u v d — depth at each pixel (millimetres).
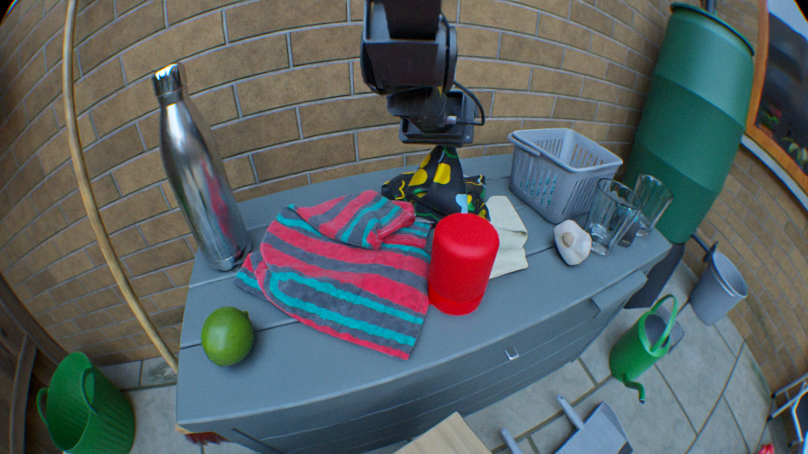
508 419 704
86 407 493
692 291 995
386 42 153
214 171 304
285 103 477
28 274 321
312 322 326
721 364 680
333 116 531
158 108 364
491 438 668
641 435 591
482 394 573
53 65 142
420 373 304
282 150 539
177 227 540
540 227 473
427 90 271
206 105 411
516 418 704
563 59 582
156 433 575
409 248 398
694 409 591
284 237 386
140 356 736
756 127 492
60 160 277
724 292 706
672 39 429
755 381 540
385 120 576
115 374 676
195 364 281
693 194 587
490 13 462
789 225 404
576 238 385
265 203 519
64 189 318
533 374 657
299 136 533
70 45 125
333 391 276
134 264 535
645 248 440
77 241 404
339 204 446
